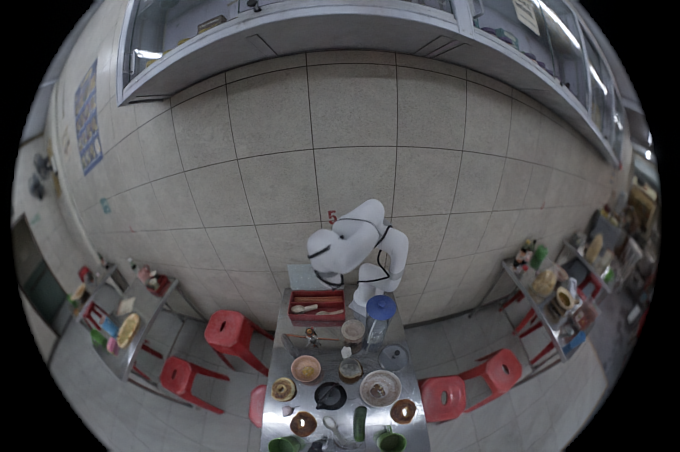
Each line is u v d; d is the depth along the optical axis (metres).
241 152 0.610
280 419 0.374
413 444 0.254
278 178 0.671
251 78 0.472
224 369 1.009
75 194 0.541
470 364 0.916
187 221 0.758
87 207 0.643
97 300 1.058
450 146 0.607
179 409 0.538
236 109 0.525
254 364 0.913
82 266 1.054
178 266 0.941
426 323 1.335
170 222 0.758
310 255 0.413
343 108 0.548
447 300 1.158
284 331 0.730
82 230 0.714
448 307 1.224
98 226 0.760
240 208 0.731
